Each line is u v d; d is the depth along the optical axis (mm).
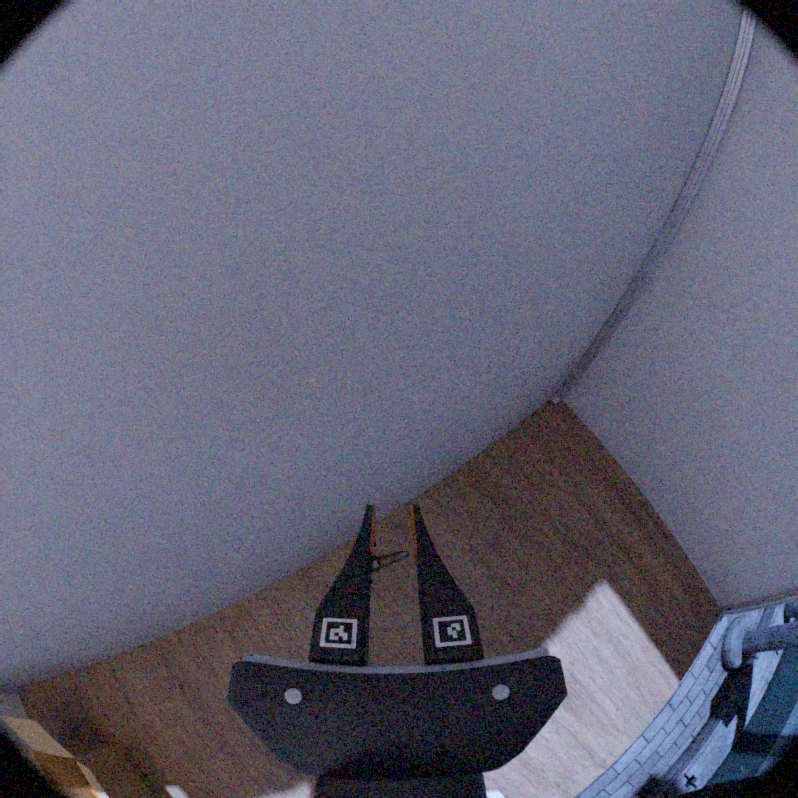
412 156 94
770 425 287
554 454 643
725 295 301
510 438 658
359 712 67
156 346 89
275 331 121
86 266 55
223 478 171
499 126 98
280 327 121
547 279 231
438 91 76
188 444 132
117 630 245
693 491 467
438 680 79
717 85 115
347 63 56
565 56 75
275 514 256
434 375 238
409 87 71
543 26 60
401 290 147
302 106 62
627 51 75
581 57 77
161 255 70
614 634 435
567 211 173
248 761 276
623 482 611
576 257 232
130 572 175
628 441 588
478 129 96
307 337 134
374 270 128
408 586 497
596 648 424
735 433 355
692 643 391
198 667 370
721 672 726
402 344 182
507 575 510
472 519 565
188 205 65
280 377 142
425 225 124
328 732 60
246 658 86
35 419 66
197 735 286
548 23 59
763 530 317
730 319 308
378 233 114
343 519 399
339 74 58
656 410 499
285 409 161
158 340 88
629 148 149
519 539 547
